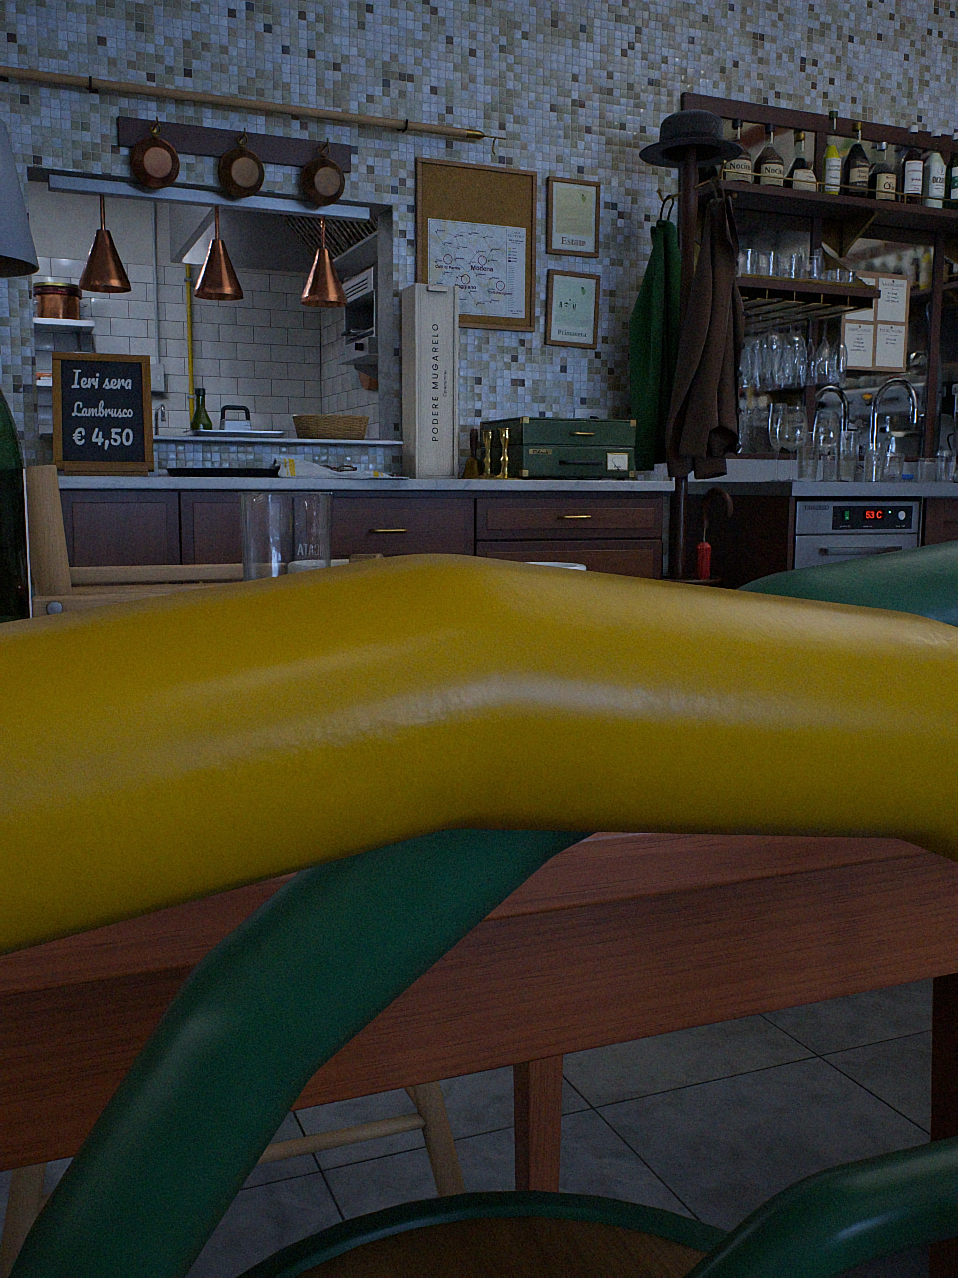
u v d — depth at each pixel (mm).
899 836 128
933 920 548
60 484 2639
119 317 6354
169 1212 176
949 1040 610
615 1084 1692
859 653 114
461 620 96
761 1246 235
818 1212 236
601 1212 663
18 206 792
